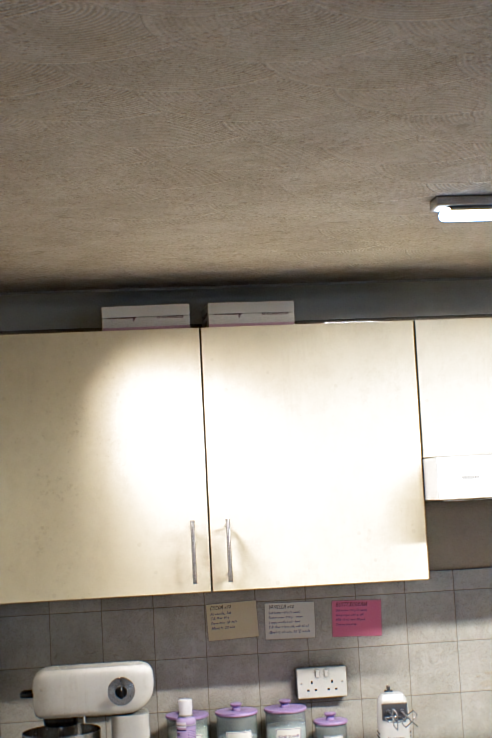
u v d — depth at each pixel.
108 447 3.453
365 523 3.505
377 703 3.582
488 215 2.744
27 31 1.663
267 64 1.837
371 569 3.494
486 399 3.577
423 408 3.556
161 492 3.456
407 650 3.797
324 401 3.528
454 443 3.555
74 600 3.710
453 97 2.039
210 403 3.494
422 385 3.562
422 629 3.808
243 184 2.544
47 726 3.237
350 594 3.796
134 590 3.421
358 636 3.786
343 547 3.492
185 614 3.739
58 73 1.831
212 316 3.589
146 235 2.991
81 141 2.183
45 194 2.545
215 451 3.482
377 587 3.807
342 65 1.858
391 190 2.659
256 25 1.682
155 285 3.701
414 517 3.521
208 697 3.722
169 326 3.574
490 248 3.378
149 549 3.437
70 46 1.725
